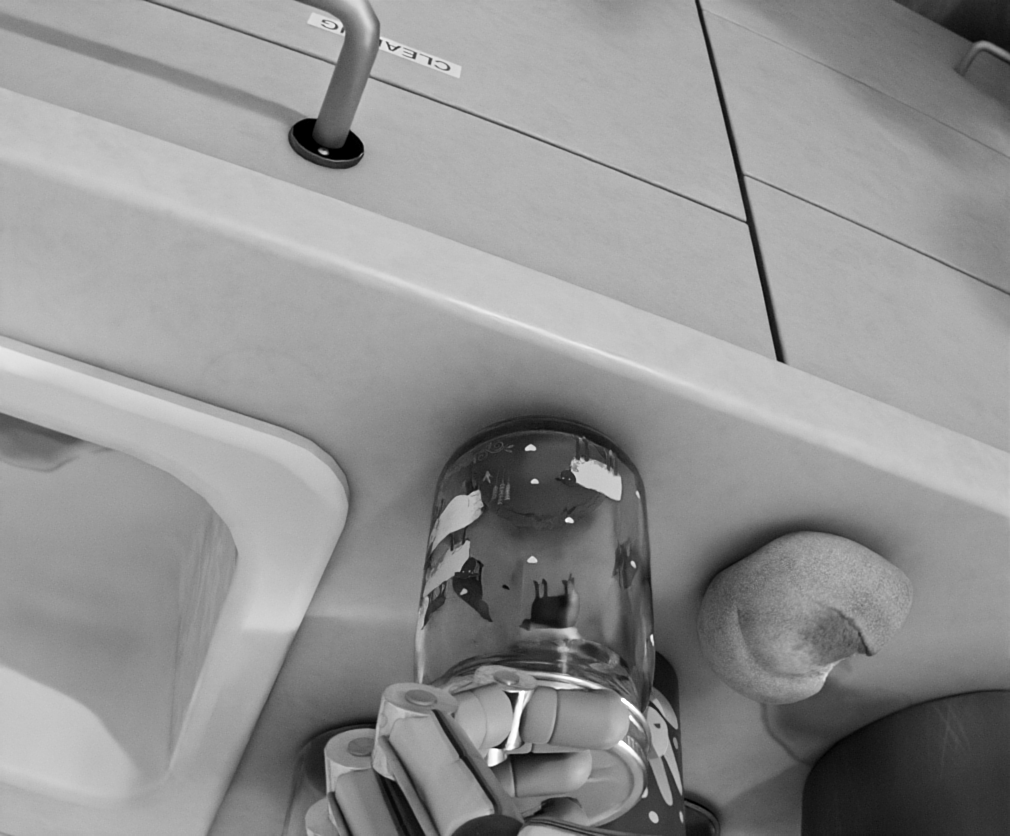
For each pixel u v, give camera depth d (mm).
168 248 368
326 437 423
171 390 412
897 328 541
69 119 368
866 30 914
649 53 666
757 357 427
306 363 399
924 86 866
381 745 209
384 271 375
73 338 397
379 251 382
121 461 619
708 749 557
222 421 412
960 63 943
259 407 415
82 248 369
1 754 619
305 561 459
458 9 605
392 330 387
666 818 440
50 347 400
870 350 514
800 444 411
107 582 685
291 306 382
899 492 426
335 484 430
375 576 477
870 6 983
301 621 503
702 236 525
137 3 484
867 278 566
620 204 516
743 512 438
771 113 676
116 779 630
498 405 407
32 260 374
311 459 422
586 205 503
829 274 551
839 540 429
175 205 359
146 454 423
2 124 353
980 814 460
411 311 381
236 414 416
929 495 426
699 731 546
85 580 684
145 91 436
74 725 646
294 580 468
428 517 450
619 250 486
